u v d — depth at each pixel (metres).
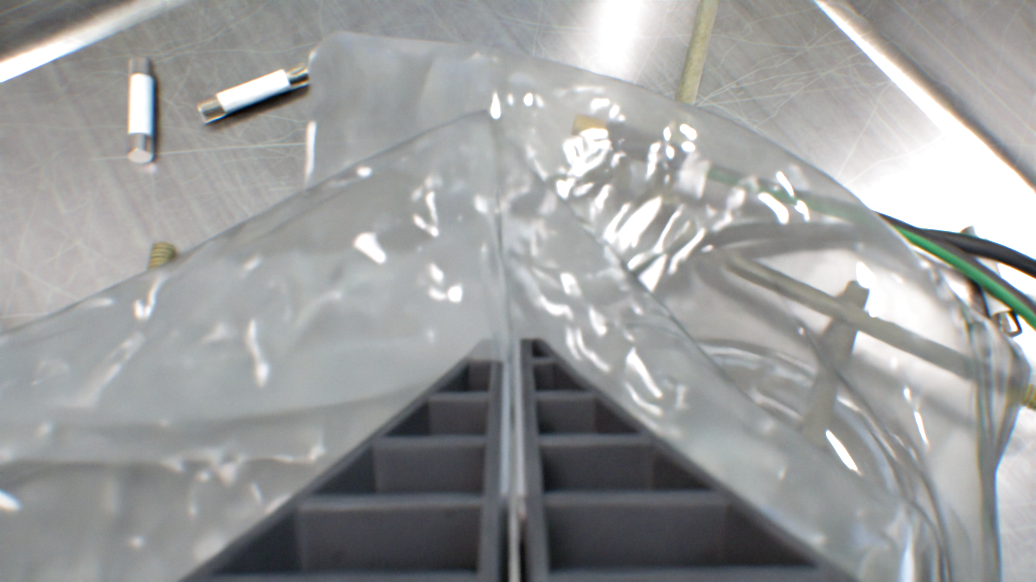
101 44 0.245
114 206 0.223
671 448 0.106
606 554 0.096
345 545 0.095
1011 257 0.217
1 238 0.218
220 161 0.231
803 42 0.257
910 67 0.251
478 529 0.094
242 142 0.233
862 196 0.235
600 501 0.094
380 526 0.094
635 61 0.251
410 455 0.109
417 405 0.120
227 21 0.251
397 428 0.114
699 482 0.099
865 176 0.238
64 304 0.211
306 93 0.241
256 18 0.252
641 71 0.250
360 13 0.254
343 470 0.102
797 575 0.080
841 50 0.257
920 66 0.249
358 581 0.079
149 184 0.227
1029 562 0.196
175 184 0.227
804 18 0.261
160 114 0.236
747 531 0.091
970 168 0.241
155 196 0.225
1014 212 0.235
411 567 0.096
